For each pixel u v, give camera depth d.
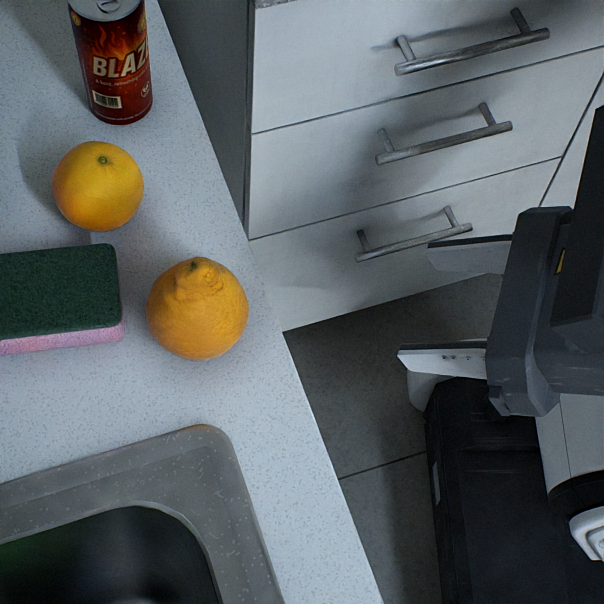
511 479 1.408
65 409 0.713
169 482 0.690
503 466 1.417
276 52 1.022
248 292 0.763
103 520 0.692
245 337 0.746
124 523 0.708
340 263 1.459
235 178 1.275
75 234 0.778
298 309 1.543
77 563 0.744
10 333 0.702
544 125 1.320
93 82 0.785
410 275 1.572
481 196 1.428
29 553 0.696
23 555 0.695
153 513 0.694
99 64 0.762
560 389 0.558
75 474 0.687
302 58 1.043
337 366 1.686
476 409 1.431
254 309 0.757
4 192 0.792
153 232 0.783
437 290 1.763
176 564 0.768
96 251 0.735
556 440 1.016
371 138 1.210
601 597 1.364
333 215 1.336
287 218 1.303
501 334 0.546
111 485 0.687
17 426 0.705
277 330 0.750
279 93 1.079
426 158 1.291
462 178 1.366
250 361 0.737
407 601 1.516
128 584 0.822
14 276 0.723
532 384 0.536
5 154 0.809
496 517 1.383
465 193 1.405
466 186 1.389
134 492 0.685
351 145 1.209
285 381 0.731
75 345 0.731
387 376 1.682
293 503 0.690
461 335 1.725
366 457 1.615
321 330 1.715
